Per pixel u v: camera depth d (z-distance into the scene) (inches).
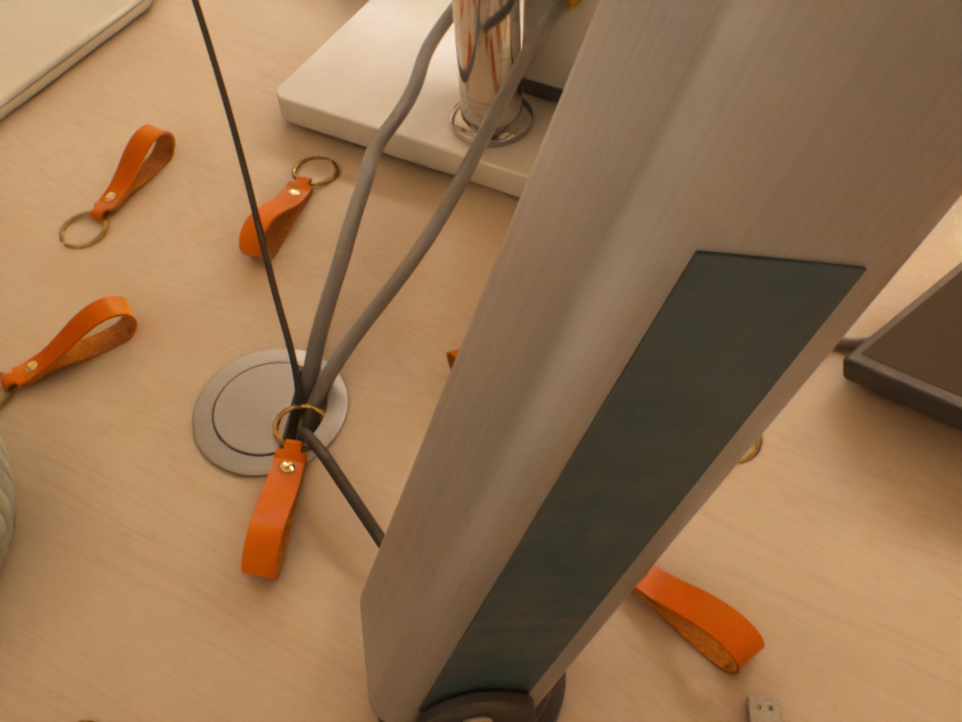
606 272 7.44
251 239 21.79
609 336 7.81
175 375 20.36
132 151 23.95
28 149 25.35
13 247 23.05
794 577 16.86
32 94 26.65
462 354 10.60
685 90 6.34
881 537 17.26
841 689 15.62
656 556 11.12
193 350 20.77
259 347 20.73
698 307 7.63
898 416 18.85
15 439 19.52
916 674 15.72
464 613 11.39
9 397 20.10
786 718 15.38
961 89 6.38
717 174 6.60
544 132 23.32
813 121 6.38
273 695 16.00
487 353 9.79
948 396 17.40
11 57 27.12
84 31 27.77
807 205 6.99
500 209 23.08
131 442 19.33
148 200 23.88
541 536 10.16
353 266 22.12
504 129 23.03
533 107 23.95
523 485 9.40
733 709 15.50
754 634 15.44
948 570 16.81
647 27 6.85
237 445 19.00
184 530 18.02
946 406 17.31
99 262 22.59
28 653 16.67
